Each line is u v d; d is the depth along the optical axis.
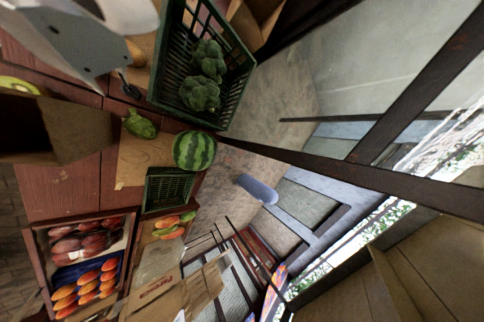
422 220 0.907
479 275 0.512
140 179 0.476
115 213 0.470
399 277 0.771
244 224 4.777
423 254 0.755
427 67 0.179
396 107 0.196
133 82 0.341
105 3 0.077
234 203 2.992
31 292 1.152
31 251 0.374
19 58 0.232
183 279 1.607
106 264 0.562
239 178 2.340
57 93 0.260
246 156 2.150
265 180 3.456
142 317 0.496
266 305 2.550
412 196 0.163
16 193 0.759
